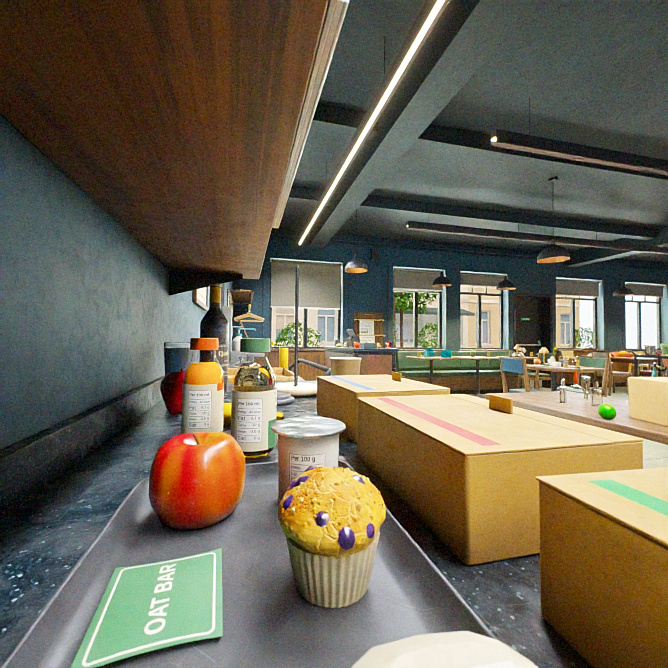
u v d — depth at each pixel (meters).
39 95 0.267
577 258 7.439
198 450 0.255
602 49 2.368
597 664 0.152
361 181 3.680
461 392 6.547
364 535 0.177
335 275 6.483
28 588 0.201
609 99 2.847
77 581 0.185
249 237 0.627
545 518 0.179
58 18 0.203
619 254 6.653
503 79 2.631
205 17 0.201
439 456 0.252
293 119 0.291
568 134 3.319
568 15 2.125
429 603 0.180
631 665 0.139
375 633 0.166
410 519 0.279
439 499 0.251
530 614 0.184
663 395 1.225
